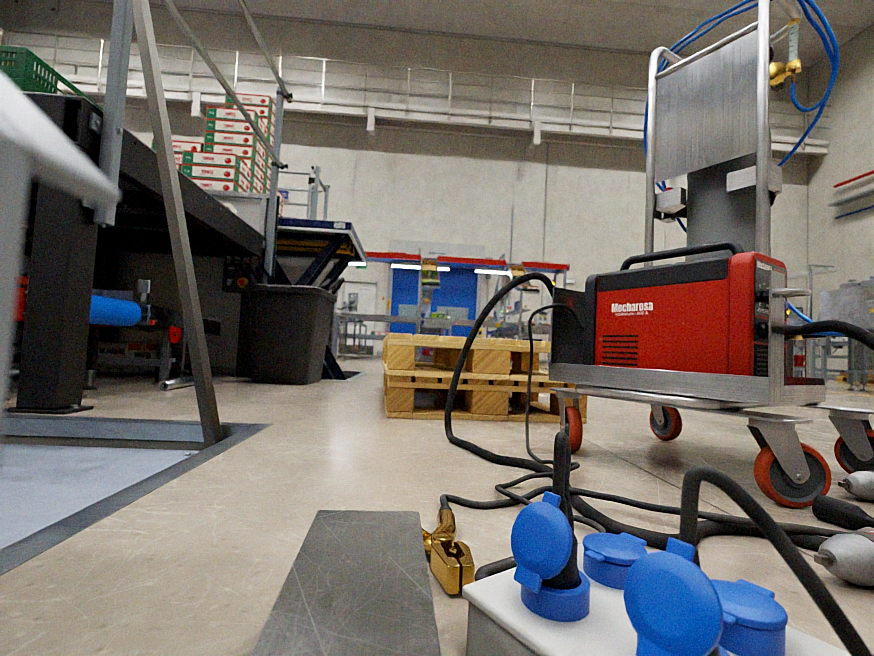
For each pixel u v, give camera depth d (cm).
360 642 23.7
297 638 23.8
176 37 1211.8
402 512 42.8
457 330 1215.5
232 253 318.0
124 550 52.5
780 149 1244.5
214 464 90.4
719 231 118.7
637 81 1296.3
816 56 1280.2
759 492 90.1
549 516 33.7
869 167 1139.0
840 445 107.7
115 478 100.9
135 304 200.4
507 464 101.0
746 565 56.8
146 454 122.7
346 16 1217.0
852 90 1195.1
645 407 243.5
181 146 358.7
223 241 318.0
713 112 117.1
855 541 52.5
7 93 10.3
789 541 24.5
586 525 67.6
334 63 1237.9
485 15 1188.1
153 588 44.9
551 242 1253.7
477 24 1222.2
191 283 129.8
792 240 1303.6
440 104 1252.5
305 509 68.4
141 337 317.9
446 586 46.3
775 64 119.2
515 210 1251.4
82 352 146.9
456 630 40.6
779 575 54.5
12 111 9.5
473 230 1240.3
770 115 1319.4
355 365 590.3
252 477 83.1
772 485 81.5
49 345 137.2
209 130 360.9
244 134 362.6
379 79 1244.2
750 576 53.9
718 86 116.5
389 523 40.0
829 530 62.5
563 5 1141.0
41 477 99.1
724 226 118.0
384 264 1218.4
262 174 389.4
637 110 1291.7
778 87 124.1
